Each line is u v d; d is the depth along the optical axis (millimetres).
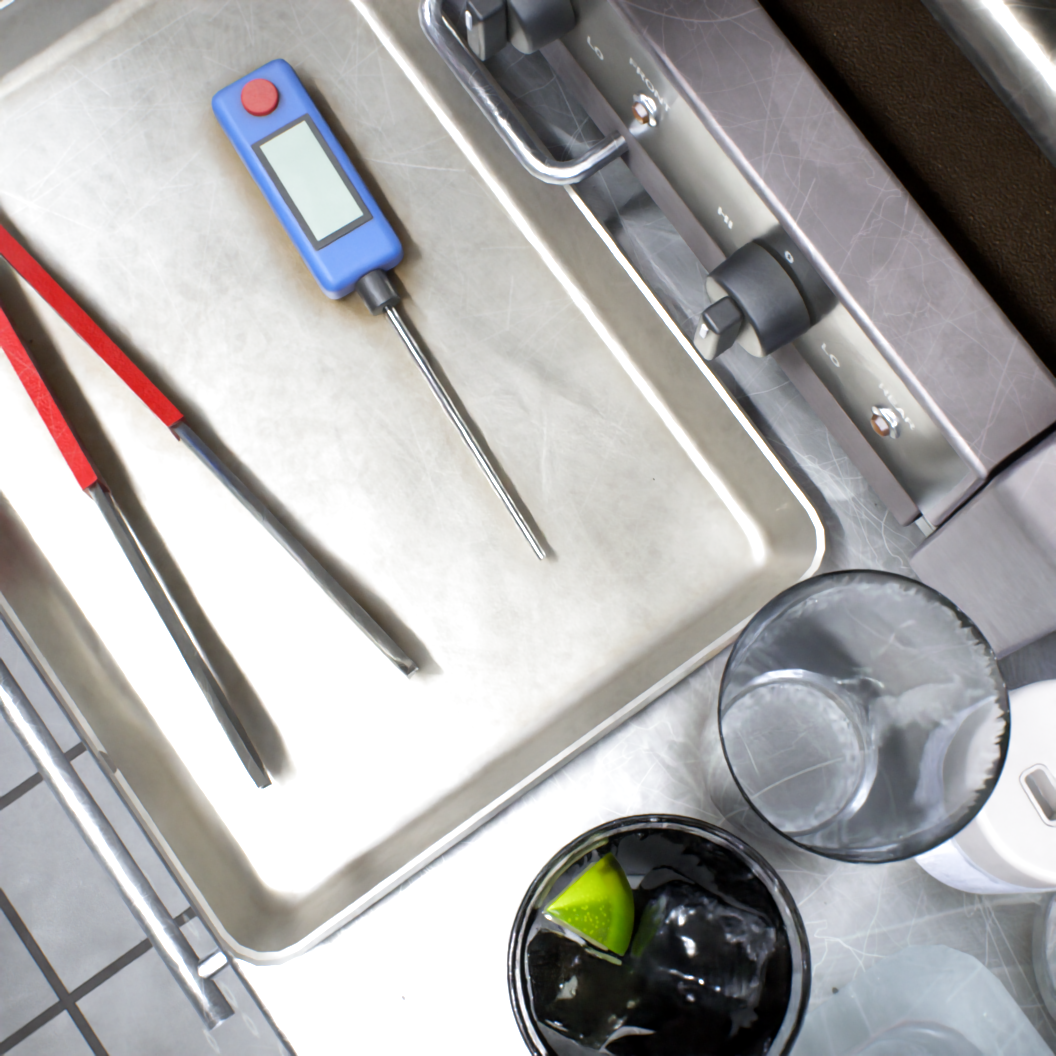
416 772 643
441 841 615
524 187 673
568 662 650
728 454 652
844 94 656
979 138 652
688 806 641
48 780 752
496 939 633
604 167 684
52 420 642
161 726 646
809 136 546
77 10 687
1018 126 653
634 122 607
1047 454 514
